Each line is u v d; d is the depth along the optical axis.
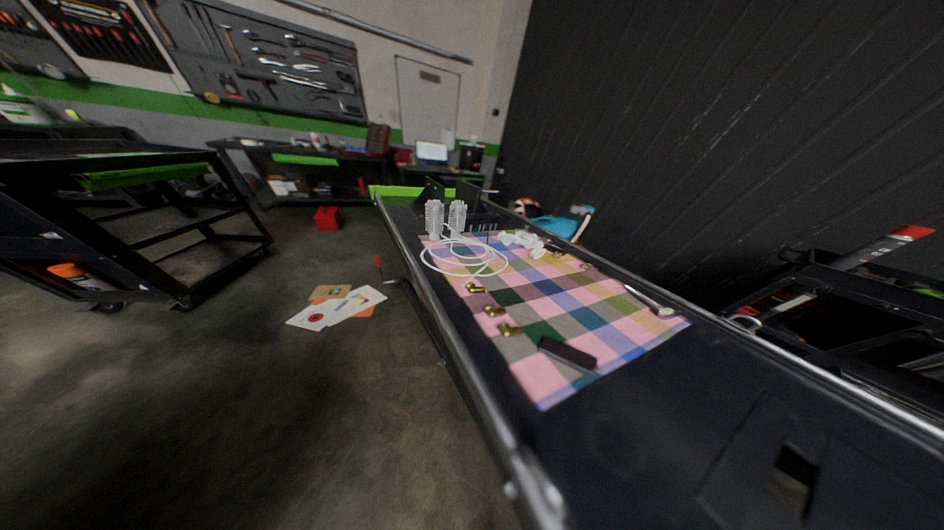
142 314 1.077
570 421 0.281
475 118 3.059
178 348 0.953
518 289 0.531
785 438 0.299
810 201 1.131
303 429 0.763
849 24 0.948
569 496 0.218
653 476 0.242
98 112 1.912
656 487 0.234
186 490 0.609
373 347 1.087
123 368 0.856
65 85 1.761
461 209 0.670
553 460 0.243
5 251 0.751
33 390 0.759
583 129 2.093
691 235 1.580
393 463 0.716
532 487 0.203
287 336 1.077
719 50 1.271
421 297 0.486
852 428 0.325
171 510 0.576
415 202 1.045
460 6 2.322
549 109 2.369
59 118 1.858
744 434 0.296
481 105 2.862
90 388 0.785
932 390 0.714
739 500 0.234
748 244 1.352
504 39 2.371
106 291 0.946
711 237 1.491
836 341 0.878
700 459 0.263
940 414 0.714
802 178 1.135
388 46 2.324
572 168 2.297
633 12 1.564
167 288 1.005
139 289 1.055
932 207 0.893
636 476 0.240
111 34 1.682
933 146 0.866
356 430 0.781
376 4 2.090
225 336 1.033
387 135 2.446
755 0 1.131
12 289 1.104
